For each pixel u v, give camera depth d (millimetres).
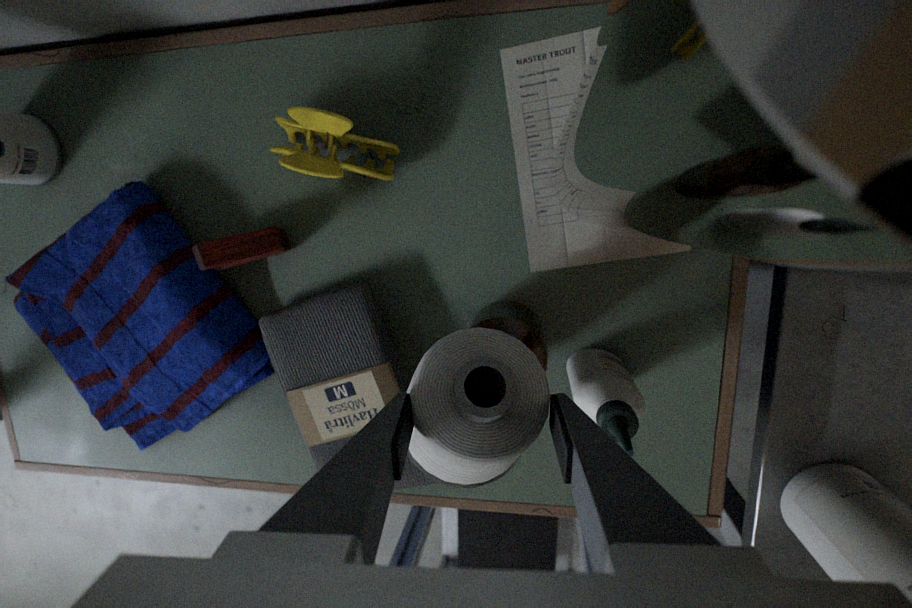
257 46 404
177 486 1675
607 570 92
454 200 402
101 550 1811
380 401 421
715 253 373
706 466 411
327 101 403
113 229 426
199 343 439
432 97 387
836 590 69
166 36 417
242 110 419
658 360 399
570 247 393
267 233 387
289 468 491
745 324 960
